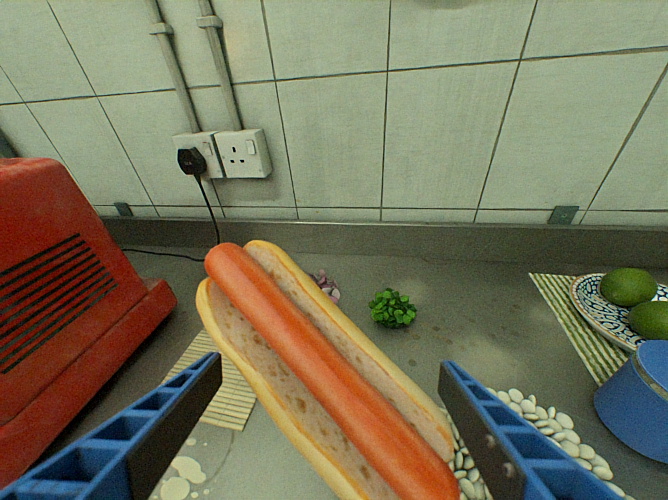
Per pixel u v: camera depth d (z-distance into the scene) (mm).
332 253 625
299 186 557
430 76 407
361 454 85
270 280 107
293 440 88
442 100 423
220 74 438
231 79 458
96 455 61
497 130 434
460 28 369
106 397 364
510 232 516
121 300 379
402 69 408
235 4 396
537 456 68
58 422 308
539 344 387
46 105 547
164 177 603
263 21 402
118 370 399
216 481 278
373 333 425
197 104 493
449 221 546
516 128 428
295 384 103
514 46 370
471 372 359
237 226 627
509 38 366
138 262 656
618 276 409
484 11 354
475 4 352
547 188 474
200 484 276
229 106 466
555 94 394
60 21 450
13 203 263
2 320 258
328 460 83
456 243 551
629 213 475
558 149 435
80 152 602
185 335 448
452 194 511
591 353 365
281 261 109
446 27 371
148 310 425
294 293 112
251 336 106
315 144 499
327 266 587
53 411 303
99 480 53
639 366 252
